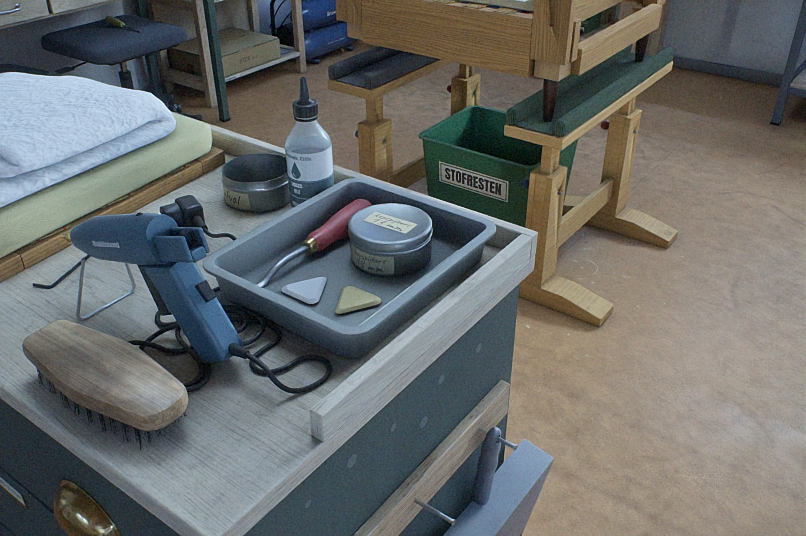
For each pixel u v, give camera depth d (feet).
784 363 6.742
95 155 3.036
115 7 11.613
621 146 8.197
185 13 12.644
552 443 5.951
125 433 2.037
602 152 10.598
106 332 2.463
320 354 2.360
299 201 3.053
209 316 2.219
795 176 9.908
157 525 2.141
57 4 8.988
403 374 2.290
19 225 2.726
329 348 2.348
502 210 7.958
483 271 2.571
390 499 2.579
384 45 7.083
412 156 10.537
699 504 5.439
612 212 8.617
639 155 10.503
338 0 7.178
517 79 13.221
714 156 10.454
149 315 2.540
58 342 2.199
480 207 8.124
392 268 2.673
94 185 2.968
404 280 2.683
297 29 13.169
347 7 7.150
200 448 2.030
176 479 1.940
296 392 2.192
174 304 2.235
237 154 3.610
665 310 7.430
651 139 10.966
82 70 11.502
